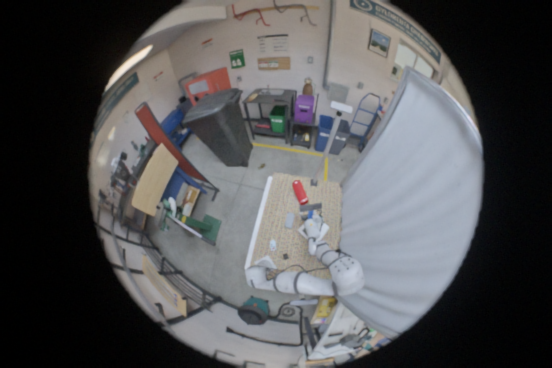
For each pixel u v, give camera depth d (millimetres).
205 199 1752
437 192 140
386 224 355
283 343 312
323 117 1979
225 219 1604
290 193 969
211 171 2032
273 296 1048
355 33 721
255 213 1666
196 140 2507
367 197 554
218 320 457
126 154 653
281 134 2203
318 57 1283
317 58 1303
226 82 1761
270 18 763
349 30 715
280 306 910
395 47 564
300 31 945
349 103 1824
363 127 2141
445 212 95
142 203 590
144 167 1498
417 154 241
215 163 2123
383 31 438
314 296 1032
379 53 828
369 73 1211
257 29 948
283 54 1344
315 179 948
